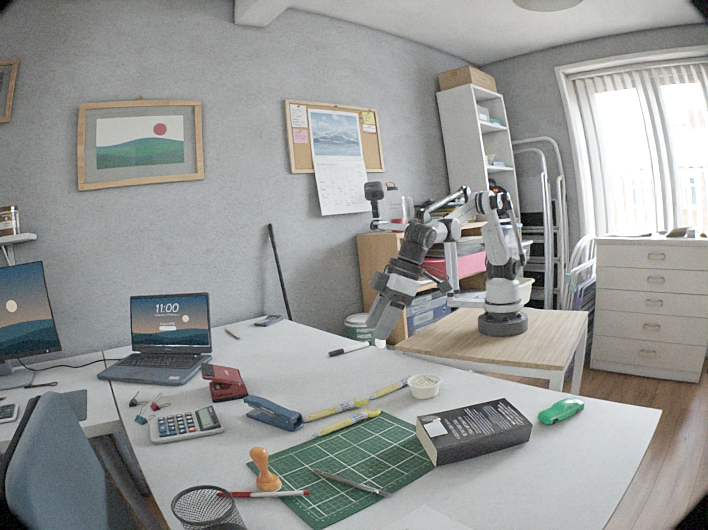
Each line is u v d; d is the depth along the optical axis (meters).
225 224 1.565
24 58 0.928
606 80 2.057
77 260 1.187
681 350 1.533
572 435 0.532
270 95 1.653
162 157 1.367
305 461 0.575
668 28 1.458
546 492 0.406
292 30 1.692
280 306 1.738
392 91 2.128
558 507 0.366
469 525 0.376
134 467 1.188
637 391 1.621
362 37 1.976
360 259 1.972
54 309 1.126
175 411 0.772
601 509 0.330
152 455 0.578
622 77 2.048
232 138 1.559
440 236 0.757
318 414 0.732
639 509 0.796
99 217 1.236
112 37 1.157
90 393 0.840
